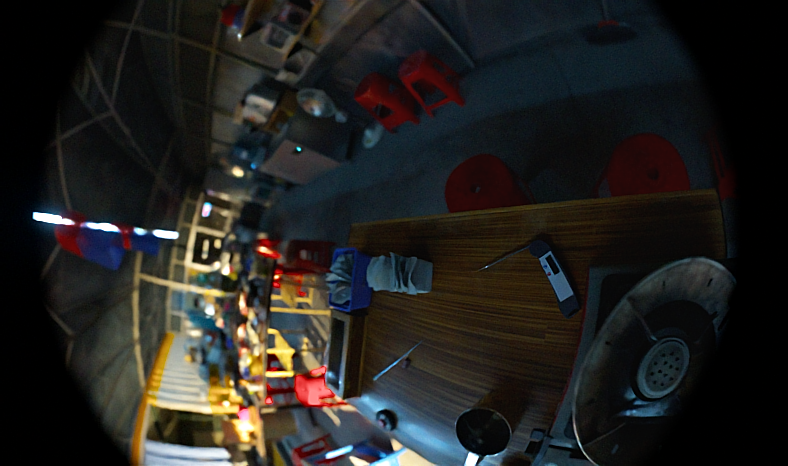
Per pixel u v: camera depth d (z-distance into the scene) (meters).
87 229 0.423
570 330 0.268
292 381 2.508
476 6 0.985
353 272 0.603
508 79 1.241
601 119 0.749
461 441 0.255
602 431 0.103
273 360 2.250
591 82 0.781
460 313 0.437
